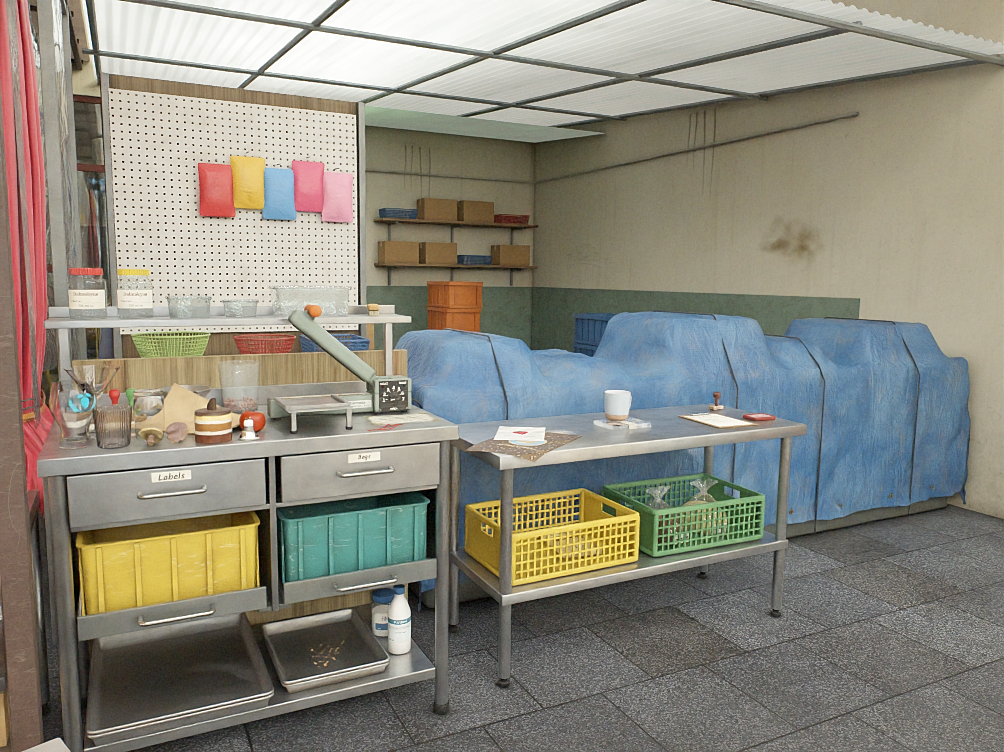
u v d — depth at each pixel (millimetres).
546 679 2389
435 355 2885
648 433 2555
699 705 2254
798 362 3616
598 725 2147
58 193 2131
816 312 5097
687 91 5563
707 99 5894
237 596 1891
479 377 2868
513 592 2318
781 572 2827
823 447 3678
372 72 5519
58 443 1808
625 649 2588
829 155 4956
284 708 1991
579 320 6178
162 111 3138
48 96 2094
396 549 2108
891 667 2490
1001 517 4078
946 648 2624
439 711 2186
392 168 7717
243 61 5339
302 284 3474
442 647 2166
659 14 3576
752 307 5610
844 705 2264
